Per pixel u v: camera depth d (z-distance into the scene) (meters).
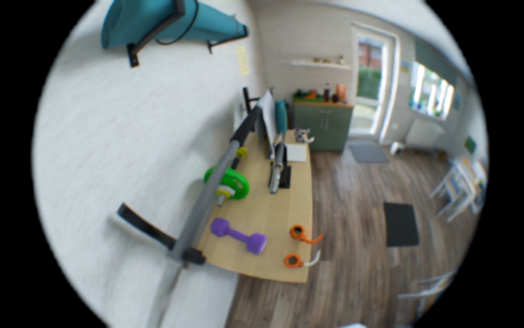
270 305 0.604
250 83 1.067
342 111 1.425
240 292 0.722
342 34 0.973
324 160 1.832
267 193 0.579
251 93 1.111
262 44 1.368
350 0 0.422
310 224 0.434
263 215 0.498
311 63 1.281
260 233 0.440
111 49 0.085
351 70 1.294
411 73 0.807
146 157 0.274
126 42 0.093
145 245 0.224
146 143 0.272
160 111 0.306
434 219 0.508
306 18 0.961
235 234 0.402
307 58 1.384
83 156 0.093
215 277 0.538
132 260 0.161
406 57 0.691
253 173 0.686
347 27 0.866
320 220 1.179
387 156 1.619
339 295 0.537
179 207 0.395
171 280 0.110
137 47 0.133
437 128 0.882
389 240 0.728
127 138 0.211
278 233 0.430
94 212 0.104
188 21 0.155
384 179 1.320
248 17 0.821
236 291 0.730
